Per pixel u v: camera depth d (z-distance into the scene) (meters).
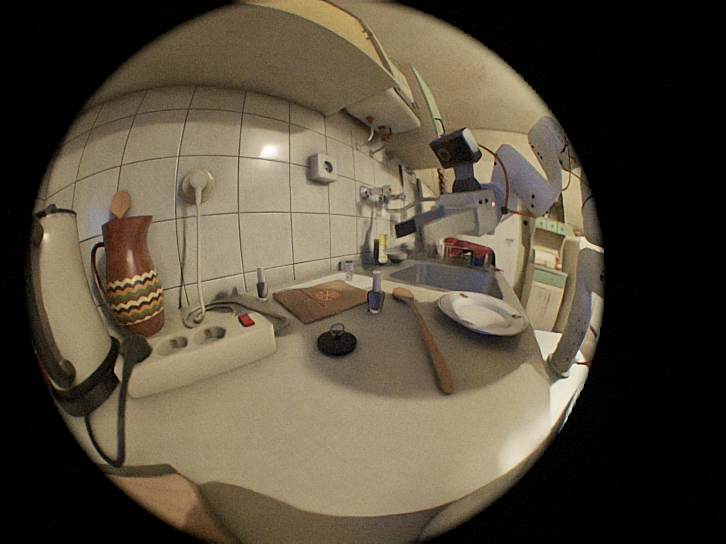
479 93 0.439
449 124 1.263
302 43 0.127
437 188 1.528
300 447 0.087
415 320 0.259
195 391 0.128
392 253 0.796
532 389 0.053
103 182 0.140
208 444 0.076
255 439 0.091
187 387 0.130
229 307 0.331
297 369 0.176
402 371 0.158
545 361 0.126
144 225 0.188
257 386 0.149
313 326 0.267
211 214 0.342
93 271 0.140
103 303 0.190
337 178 0.510
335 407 0.125
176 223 0.294
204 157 0.293
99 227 0.163
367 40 0.163
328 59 0.186
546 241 0.759
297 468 0.069
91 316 0.085
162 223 0.272
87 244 0.145
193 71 0.129
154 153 0.210
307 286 0.457
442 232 0.144
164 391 0.113
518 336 0.142
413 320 0.260
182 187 0.269
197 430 0.085
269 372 0.170
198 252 0.282
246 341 0.175
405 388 0.134
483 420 0.066
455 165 0.162
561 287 0.502
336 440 0.093
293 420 0.112
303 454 0.081
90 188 0.115
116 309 0.150
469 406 0.088
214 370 0.153
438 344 0.189
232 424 0.101
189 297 0.340
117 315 0.153
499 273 0.509
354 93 0.326
